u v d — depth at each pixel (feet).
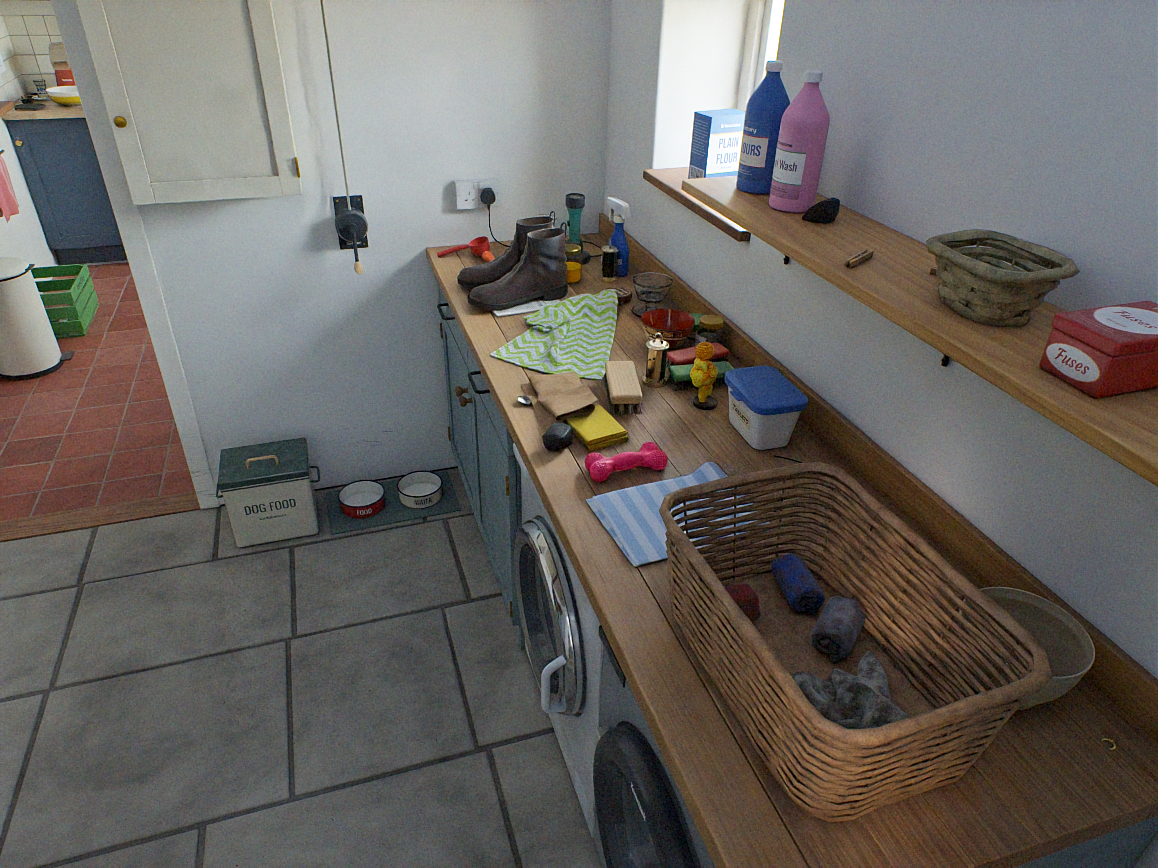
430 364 9.399
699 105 7.510
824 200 4.551
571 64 8.162
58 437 10.679
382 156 8.049
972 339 3.289
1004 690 2.816
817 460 5.213
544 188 8.738
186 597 8.164
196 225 7.844
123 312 14.180
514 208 8.748
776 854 2.962
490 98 8.086
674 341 6.416
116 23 6.400
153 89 6.700
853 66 4.693
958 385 4.266
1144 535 3.387
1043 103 3.541
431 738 6.781
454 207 8.538
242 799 6.281
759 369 5.500
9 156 14.289
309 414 9.247
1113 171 3.282
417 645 7.664
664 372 6.020
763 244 5.924
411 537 9.030
